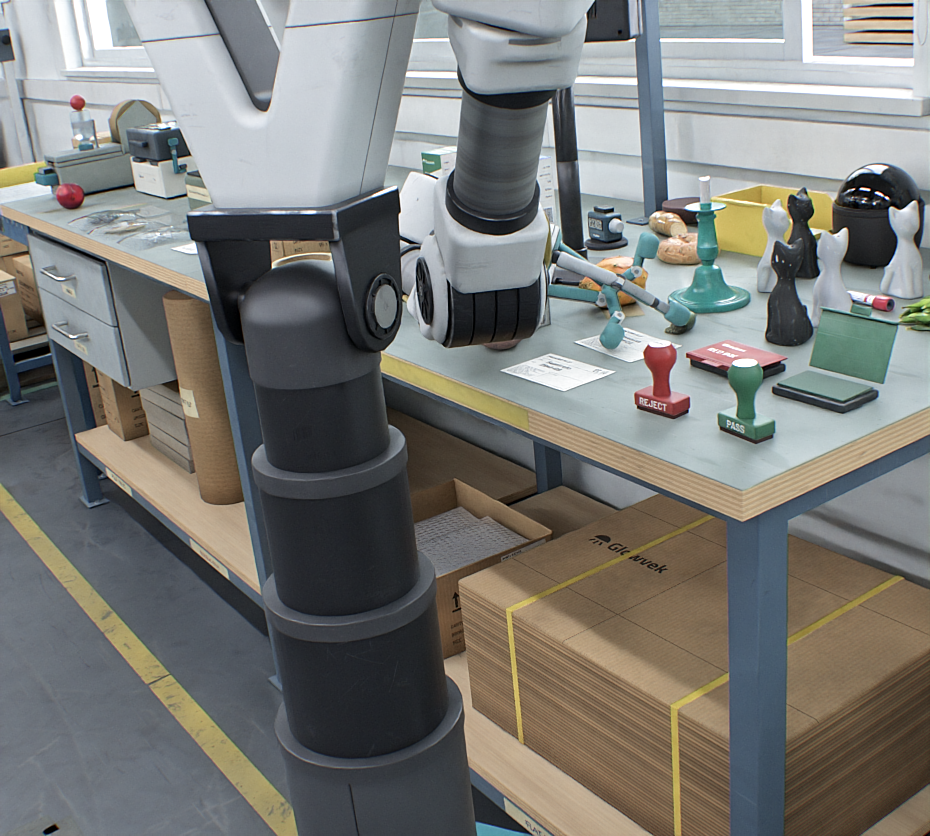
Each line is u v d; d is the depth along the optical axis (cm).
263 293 87.7
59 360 300.0
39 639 249.7
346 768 96.6
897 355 124.9
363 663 94.5
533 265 96.8
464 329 99.6
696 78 202.7
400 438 95.6
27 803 197.8
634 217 199.2
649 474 108.3
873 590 155.3
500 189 90.5
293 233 83.7
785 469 101.5
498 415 126.5
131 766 205.3
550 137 225.6
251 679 228.0
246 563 229.1
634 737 144.8
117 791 199.0
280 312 86.5
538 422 120.8
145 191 272.3
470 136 87.9
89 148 280.9
